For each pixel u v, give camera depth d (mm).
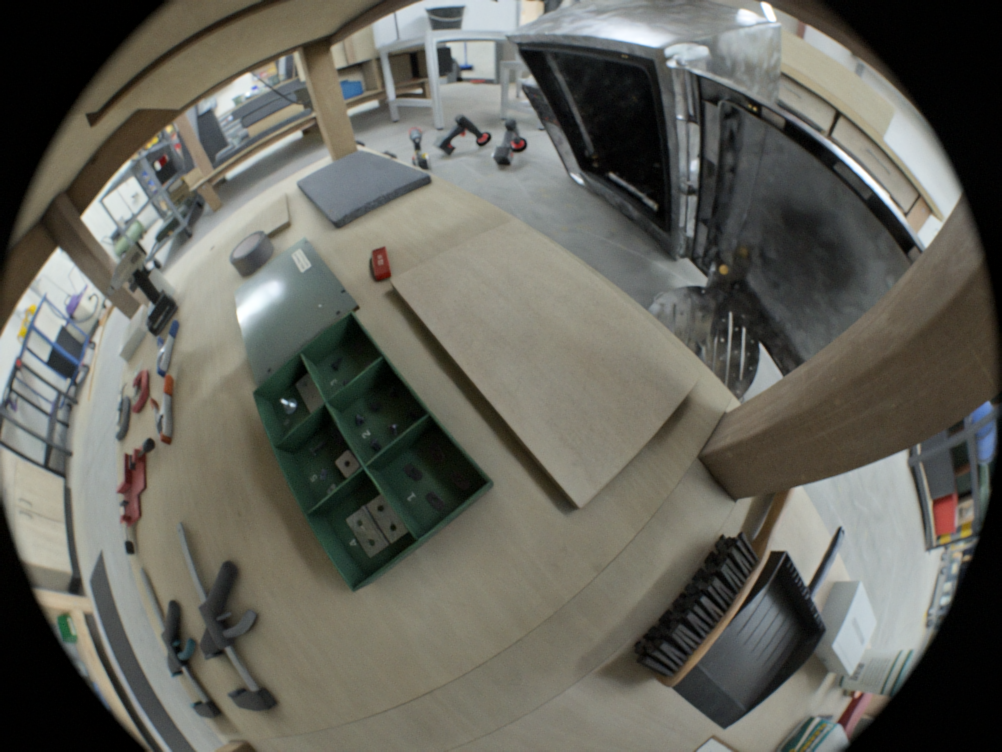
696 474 291
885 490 368
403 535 268
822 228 200
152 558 199
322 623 218
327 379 347
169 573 198
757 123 175
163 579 188
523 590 247
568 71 503
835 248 195
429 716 170
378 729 151
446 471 299
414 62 1503
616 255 793
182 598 185
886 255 97
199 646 150
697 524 265
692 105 247
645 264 781
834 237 185
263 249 459
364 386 326
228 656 161
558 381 327
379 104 2218
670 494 283
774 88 194
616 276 752
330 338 345
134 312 436
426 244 462
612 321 364
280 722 122
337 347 366
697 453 302
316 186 586
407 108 1899
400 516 243
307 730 127
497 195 944
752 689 127
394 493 285
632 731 143
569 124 691
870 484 405
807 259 275
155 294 373
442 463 302
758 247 397
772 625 176
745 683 138
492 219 492
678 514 272
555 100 577
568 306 374
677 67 179
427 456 306
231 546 245
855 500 401
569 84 548
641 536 265
